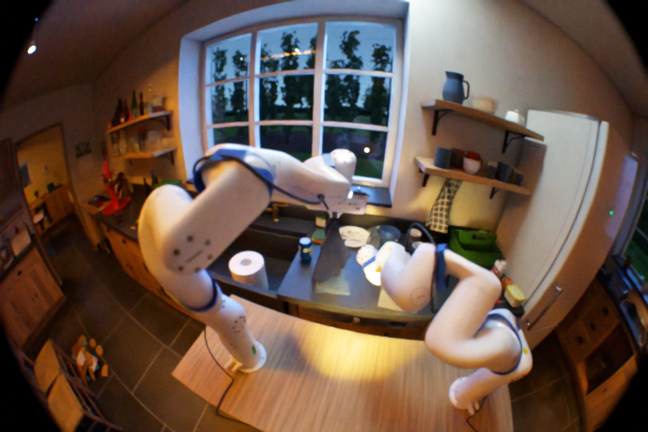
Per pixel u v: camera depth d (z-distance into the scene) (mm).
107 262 1647
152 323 1211
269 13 858
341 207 662
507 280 730
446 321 263
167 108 1162
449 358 224
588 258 382
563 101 562
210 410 742
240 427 693
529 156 739
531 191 730
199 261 209
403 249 535
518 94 694
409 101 905
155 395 656
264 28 1025
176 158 1352
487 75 716
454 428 278
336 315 825
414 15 668
